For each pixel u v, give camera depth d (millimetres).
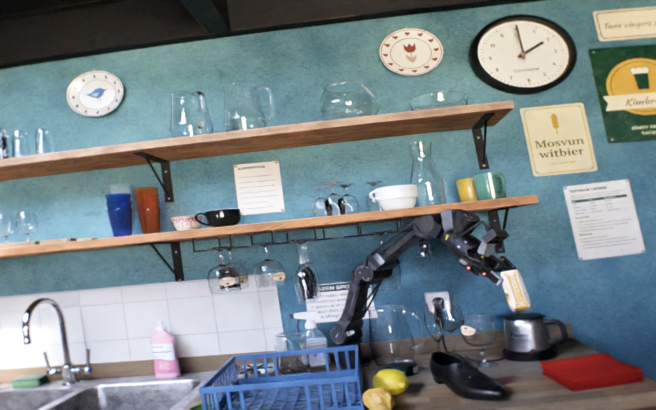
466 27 1819
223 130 1843
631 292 1685
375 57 1831
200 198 1823
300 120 1827
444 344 1668
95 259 1828
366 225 1772
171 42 1870
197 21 1841
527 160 1756
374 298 1745
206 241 1806
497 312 1711
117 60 1901
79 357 1787
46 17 1888
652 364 1656
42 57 1873
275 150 1822
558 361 1295
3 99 1920
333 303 1748
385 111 1808
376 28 1842
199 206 1821
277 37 1865
